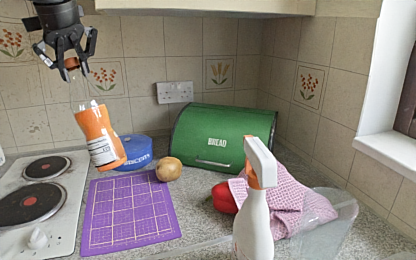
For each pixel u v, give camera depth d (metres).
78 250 0.481
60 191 0.646
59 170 0.746
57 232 0.514
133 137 0.858
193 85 0.999
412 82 0.609
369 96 0.603
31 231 0.508
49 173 0.726
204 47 0.957
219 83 1.035
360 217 0.584
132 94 0.931
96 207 0.610
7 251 0.463
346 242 0.511
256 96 1.121
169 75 0.951
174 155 0.809
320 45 0.720
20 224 0.520
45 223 0.536
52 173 0.727
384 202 0.564
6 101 0.783
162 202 0.633
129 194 0.662
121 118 0.951
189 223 0.570
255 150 0.347
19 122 0.823
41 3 0.391
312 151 0.810
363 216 0.586
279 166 0.662
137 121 0.977
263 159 0.327
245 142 0.379
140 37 0.867
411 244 0.497
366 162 0.614
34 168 0.747
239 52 1.013
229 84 1.052
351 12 0.600
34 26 0.439
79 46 0.465
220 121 0.797
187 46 0.933
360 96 0.610
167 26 0.883
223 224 0.568
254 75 1.077
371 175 0.601
